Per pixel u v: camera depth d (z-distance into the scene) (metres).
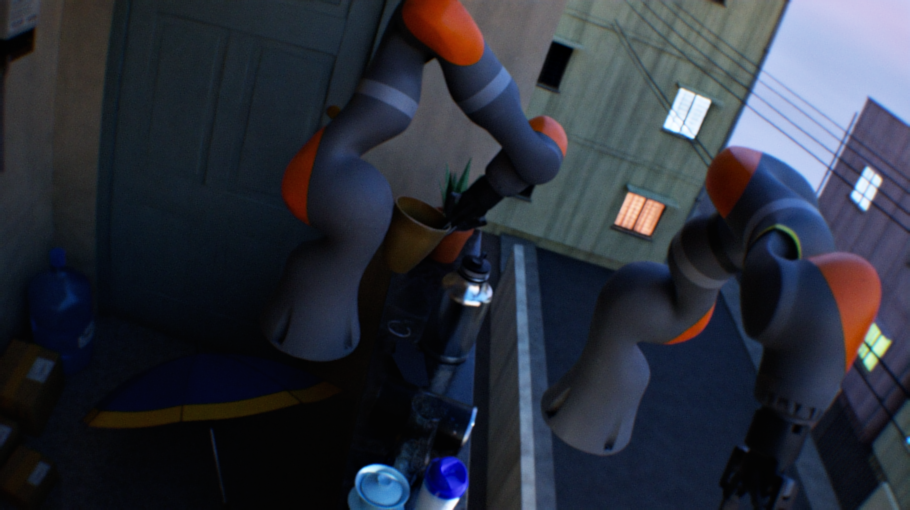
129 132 2.147
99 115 2.083
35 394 1.897
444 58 1.360
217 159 2.190
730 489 0.759
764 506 0.687
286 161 2.187
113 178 2.241
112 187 2.261
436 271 1.946
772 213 0.855
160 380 1.786
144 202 2.297
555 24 1.884
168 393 1.702
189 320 2.551
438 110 2.042
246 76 2.045
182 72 2.035
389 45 1.388
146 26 1.950
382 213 1.348
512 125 1.448
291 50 1.998
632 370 1.429
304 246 1.455
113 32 1.934
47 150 2.120
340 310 1.464
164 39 1.977
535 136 1.460
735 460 0.775
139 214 2.324
